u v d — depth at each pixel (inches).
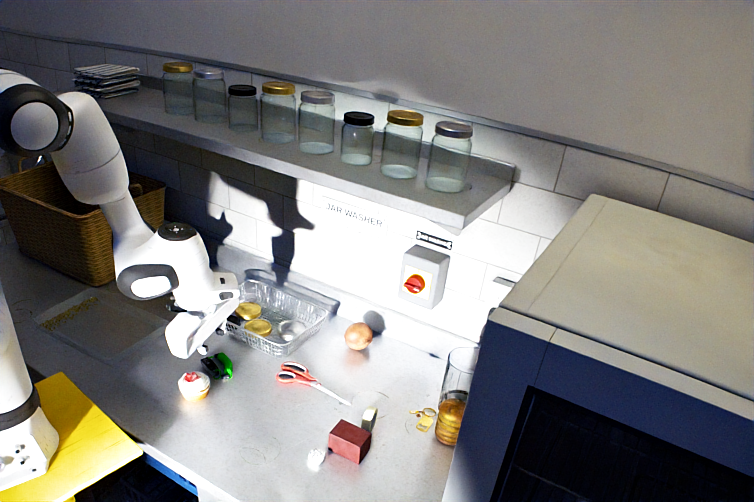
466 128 40.67
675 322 26.98
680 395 22.62
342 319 61.99
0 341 32.01
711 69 34.80
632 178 40.91
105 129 34.29
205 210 67.12
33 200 59.37
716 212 38.74
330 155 47.25
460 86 44.64
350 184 42.59
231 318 59.04
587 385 24.73
